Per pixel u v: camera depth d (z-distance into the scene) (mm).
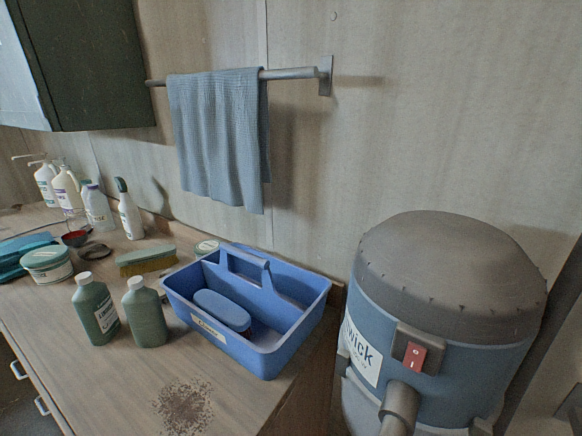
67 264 917
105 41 806
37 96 708
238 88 604
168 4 762
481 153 478
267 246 891
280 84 653
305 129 659
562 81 393
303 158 692
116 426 498
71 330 709
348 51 541
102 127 852
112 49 825
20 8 649
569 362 517
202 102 677
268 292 661
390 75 515
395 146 555
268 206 822
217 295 726
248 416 515
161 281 711
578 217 436
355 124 586
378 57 515
